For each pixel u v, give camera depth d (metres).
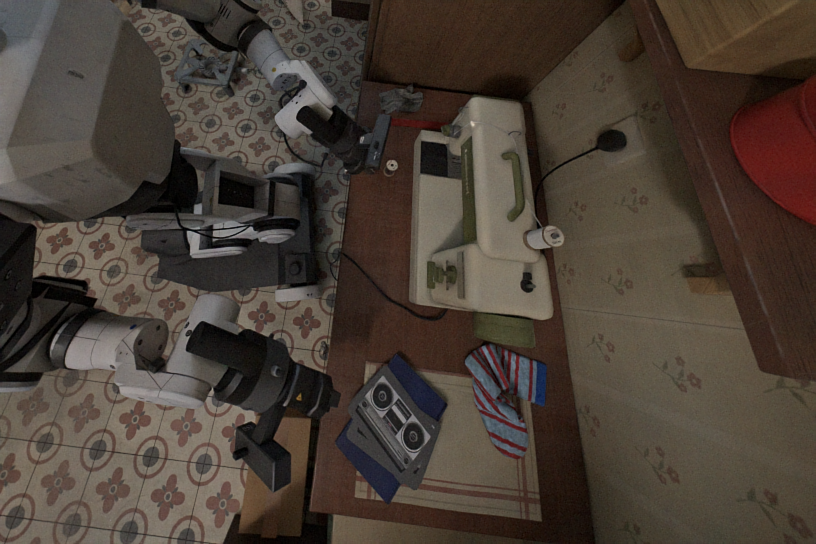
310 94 0.557
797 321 0.222
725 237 0.253
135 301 1.289
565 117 0.741
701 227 0.434
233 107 1.687
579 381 0.604
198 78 1.620
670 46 0.326
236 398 0.388
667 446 0.441
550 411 0.594
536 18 0.670
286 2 1.895
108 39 0.327
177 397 0.341
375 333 0.632
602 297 0.577
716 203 0.262
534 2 0.635
